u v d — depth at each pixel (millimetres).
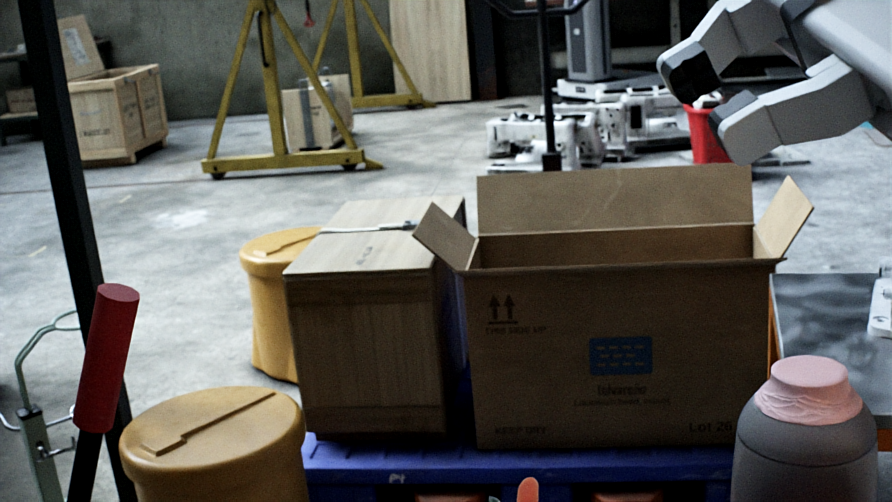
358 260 2179
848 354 953
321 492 2210
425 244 2080
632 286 2032
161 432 1863
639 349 2072
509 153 5773
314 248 2299
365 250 2246
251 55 8201
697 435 2113
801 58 348
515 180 2337
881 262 1031
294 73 8195
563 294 2060
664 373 2080
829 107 315
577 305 2062
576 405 2133
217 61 8260
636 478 2079
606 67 6590
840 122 318
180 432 1836
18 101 8162
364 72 8106
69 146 1856
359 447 2274
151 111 7069
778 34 382
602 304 2054
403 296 2111
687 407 2097
